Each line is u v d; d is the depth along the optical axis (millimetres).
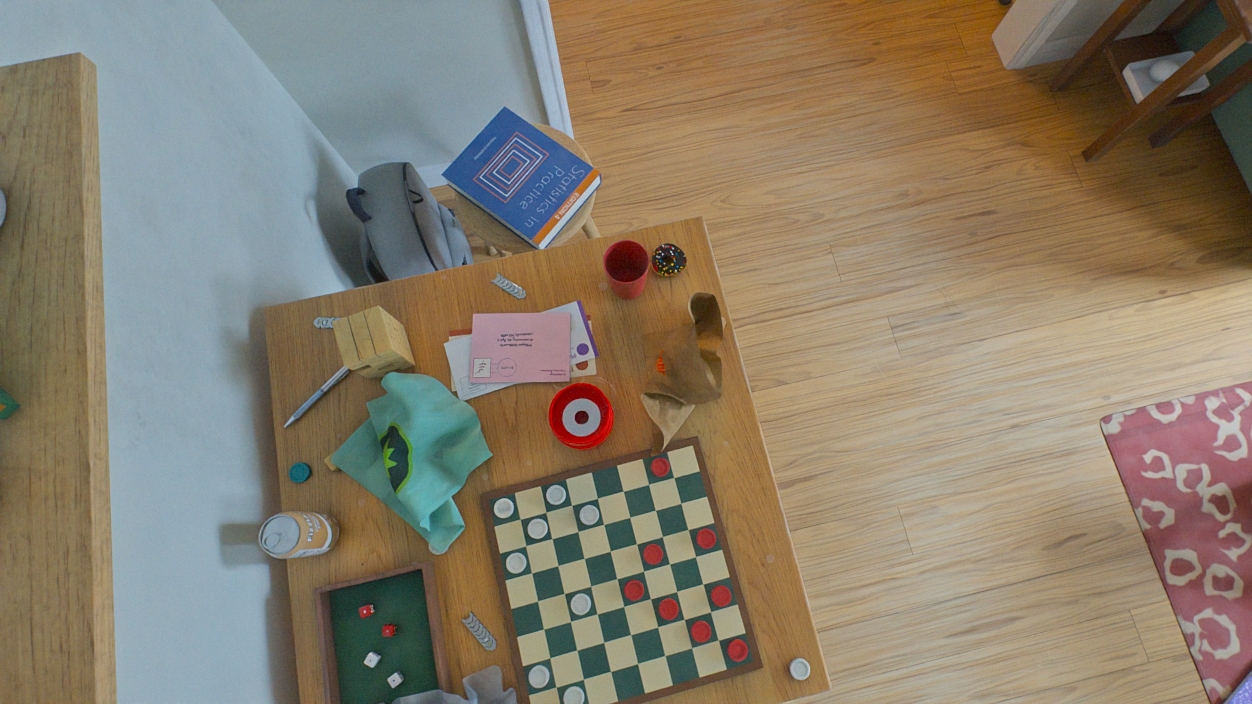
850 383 1827
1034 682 1644
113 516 738
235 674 883
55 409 488
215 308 1025
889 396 1819
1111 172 1989
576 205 1428
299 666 972
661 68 2070
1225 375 1837
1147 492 1754
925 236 1935
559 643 972
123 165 885
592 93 2047
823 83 2060
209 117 1133
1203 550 1719
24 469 477
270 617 989
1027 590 1697
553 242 1433
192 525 864
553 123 1800
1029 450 1784
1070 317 1877
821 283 1898
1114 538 1729
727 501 1032
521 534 1010
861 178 1980
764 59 2080
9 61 735
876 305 1883
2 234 522
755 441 1055
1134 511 1745
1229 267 1916
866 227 1941
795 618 991
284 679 989
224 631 880
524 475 1041
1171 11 1989
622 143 2005
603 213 1949
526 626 978
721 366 1063
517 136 1442
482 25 1436
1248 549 1720
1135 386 1829
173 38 1076
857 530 1731
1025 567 1710
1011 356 1848
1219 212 1958
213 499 918
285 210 1348
